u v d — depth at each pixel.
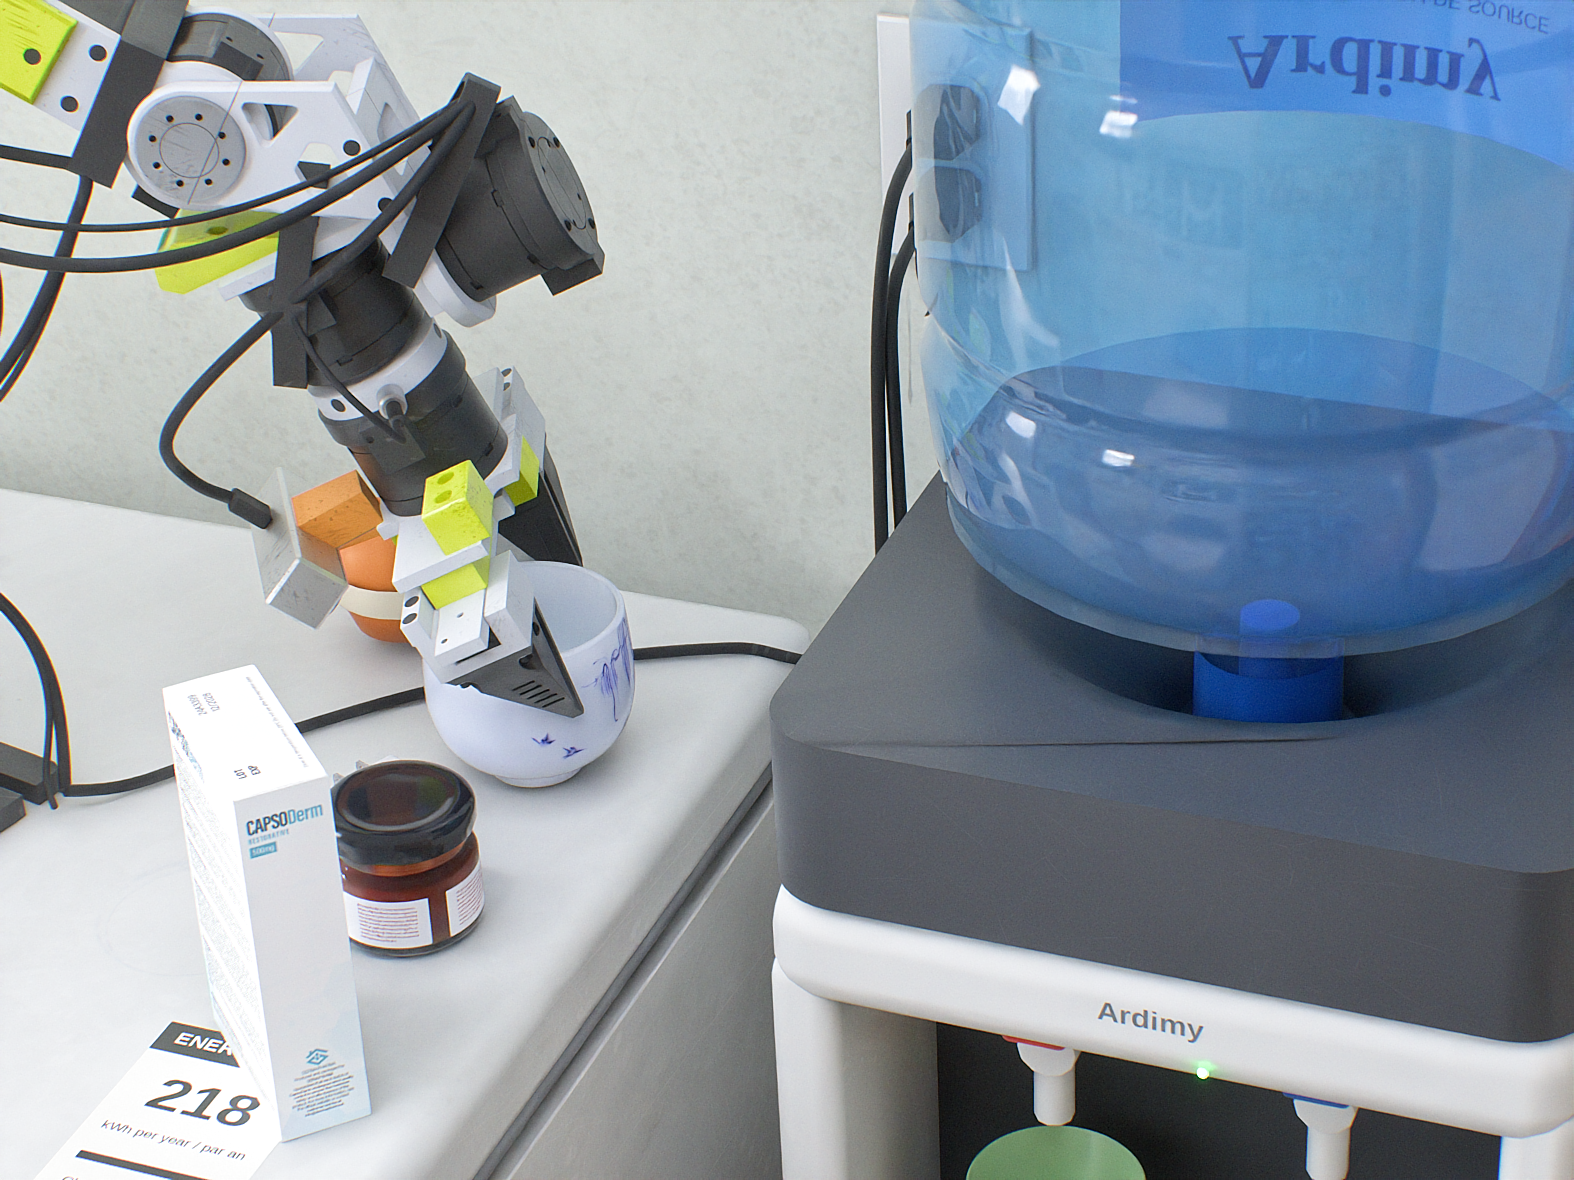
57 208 1.786
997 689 1.315
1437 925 1.232
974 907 1.305
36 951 1.421
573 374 1.717
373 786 1.407
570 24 1.622
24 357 1.345
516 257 1.368
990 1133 1.513
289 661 1.606
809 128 1.602
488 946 1.410
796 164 1.613
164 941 1.423
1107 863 1.272
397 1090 1.333
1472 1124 1.271
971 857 1.294
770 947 1.628
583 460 1.739
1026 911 1.297
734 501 1.717
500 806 1.496
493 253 1.366
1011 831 1.281
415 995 1.384
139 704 1.580
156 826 1.495
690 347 1.683
